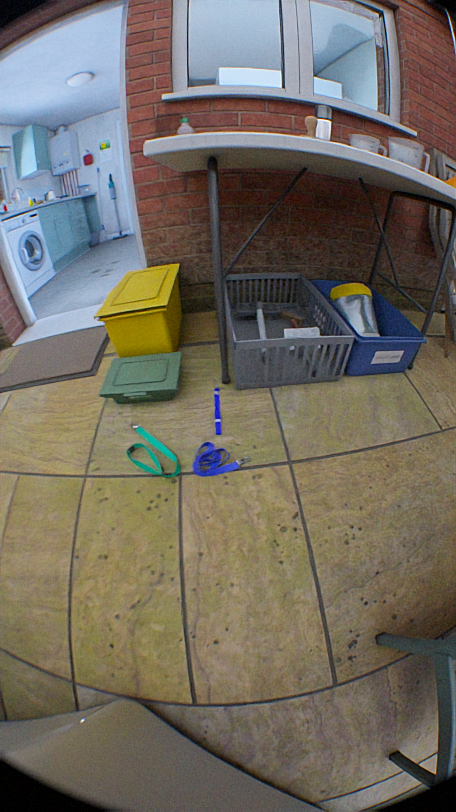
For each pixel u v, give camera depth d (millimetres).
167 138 302
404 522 511
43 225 1759
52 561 433
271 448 692
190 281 1133
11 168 1281
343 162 381
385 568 438
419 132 535
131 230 3356
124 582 431
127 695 225
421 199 590
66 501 557
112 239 3353
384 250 1064
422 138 555
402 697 178
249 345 719
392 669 248
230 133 310
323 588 427
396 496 565
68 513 535
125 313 742
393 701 177
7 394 858
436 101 345
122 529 524
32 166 1430
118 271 1894
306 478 625
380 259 1107
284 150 345
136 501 578
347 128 602
